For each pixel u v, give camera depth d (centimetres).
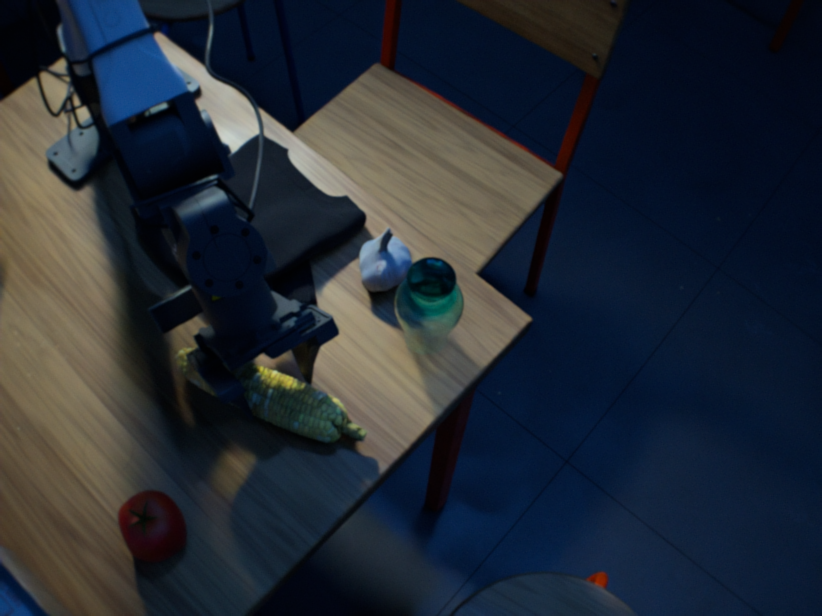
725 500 148.4
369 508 144.7
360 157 125.5
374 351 78.6
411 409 75.8
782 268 175.2
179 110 55.8
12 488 69.5
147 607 65.4
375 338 79.2
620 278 171.4
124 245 83.0
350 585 137.7
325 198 86.4
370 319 80.2
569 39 106.7
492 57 202.0
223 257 53.5
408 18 207.8
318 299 81.0
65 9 66.4
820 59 211.7
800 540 144.8
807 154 192.9
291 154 89.9
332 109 130.2
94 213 84.8
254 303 62.1
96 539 67.9
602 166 186.3
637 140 191.0
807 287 173.1
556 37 107.9
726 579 140.8
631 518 146.0
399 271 78.8
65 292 79.9
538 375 159.4
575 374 159.9
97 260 81.9
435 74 197.9
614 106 196.1
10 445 71.6
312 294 80.5
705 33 212.6
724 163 189.3
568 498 147.4
